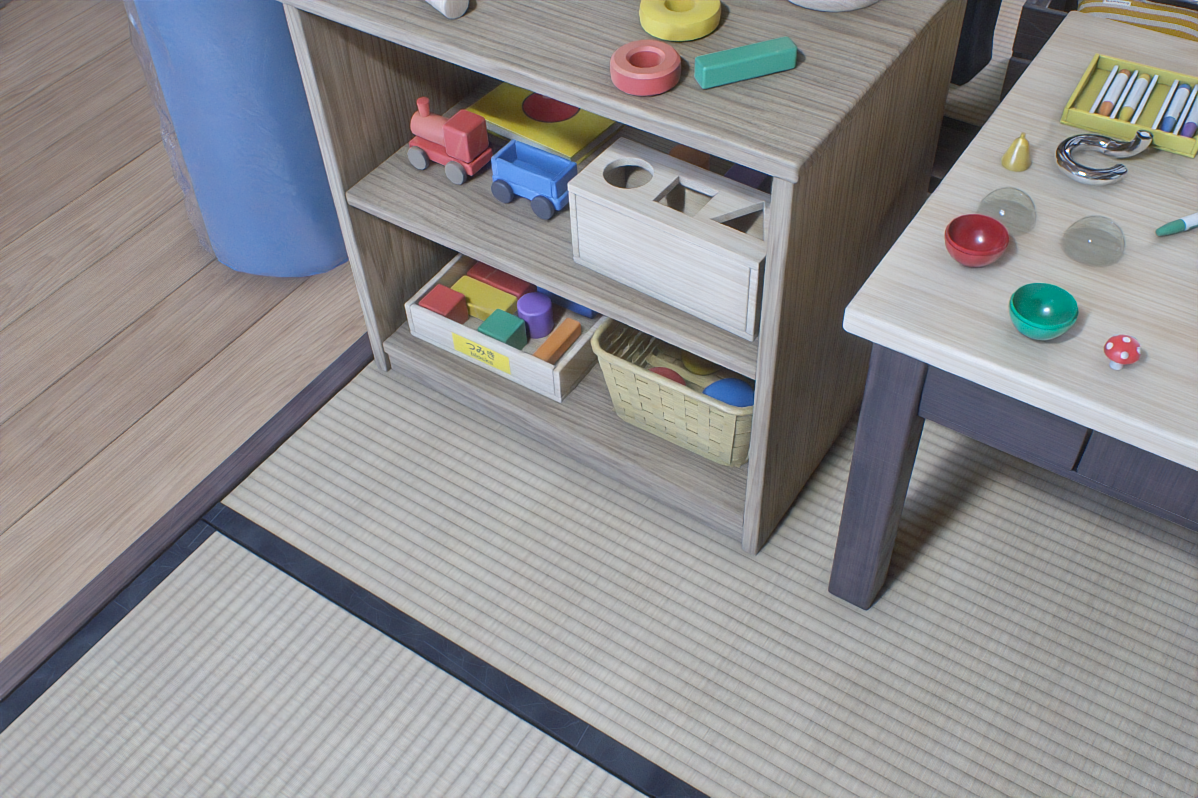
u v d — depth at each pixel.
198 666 1.173
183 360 1.461
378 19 1.018
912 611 1.180
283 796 1.079
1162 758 1.068
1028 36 1.632
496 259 1.155
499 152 1.190
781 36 0.971
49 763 1.111
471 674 1.153
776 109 0.903
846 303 1.134
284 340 1.477
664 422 1.250
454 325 1.338
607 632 1.178
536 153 1.193
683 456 1.260
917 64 1.019
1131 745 1.077
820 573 1.214
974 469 1.295
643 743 1.098
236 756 1.107
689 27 0.959
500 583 1.223
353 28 1.149
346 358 1.445
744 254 0.998
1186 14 1.662
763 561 1.227
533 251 1.157
